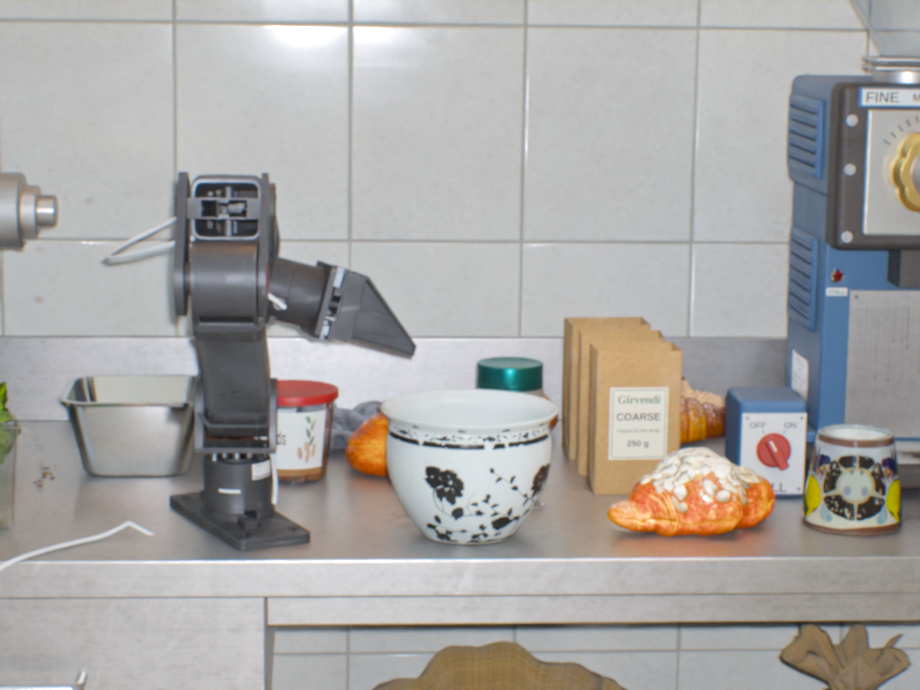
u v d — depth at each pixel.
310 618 2.011
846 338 2.291
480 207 2.533
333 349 2.530
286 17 2.480
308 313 2.119
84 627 1.976
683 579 1.980
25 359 2.508
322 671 2.618
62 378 2.514
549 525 2.085
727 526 2.037
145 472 2.250
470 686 2.443
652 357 2.187
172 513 2.110
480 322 2.557
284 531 2.009
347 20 2.485
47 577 1.940
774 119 2.538
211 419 2.035
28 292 2.515
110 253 2.027
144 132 2.492
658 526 2.041
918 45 2.535
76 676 1.984
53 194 2.249
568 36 2.505
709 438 2.466
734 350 2.563
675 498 2.034
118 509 2.122
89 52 2.472
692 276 2.564
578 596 2.024
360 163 2.515
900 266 2.216
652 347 2.239
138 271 2.519
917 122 2.173
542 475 2.006
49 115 2.481
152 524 2.068
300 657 2.613
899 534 2.068
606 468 2.202
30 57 2.468
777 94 2.534
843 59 2.532
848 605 2.044
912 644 2.663
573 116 2.522
